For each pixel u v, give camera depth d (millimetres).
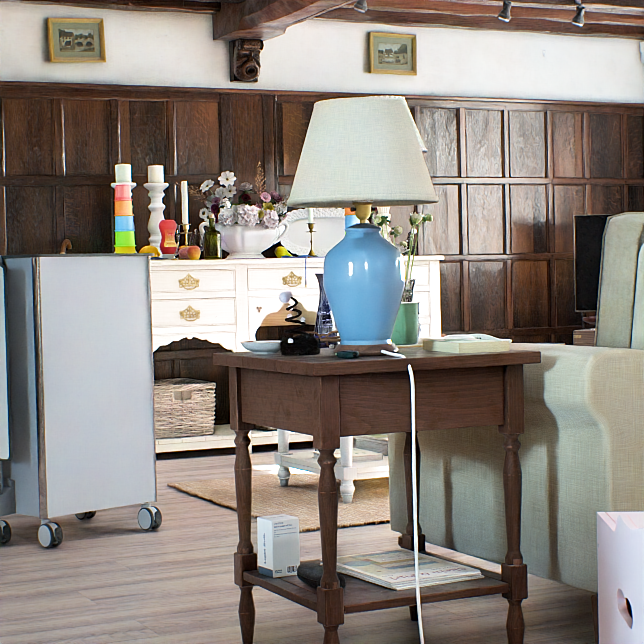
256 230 6934
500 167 7867
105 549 4380
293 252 7172
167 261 6453
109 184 6929
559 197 8033
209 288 6561
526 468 3202
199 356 7131
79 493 4503
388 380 2872
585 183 8095
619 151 8203
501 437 3287
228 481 5688
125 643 3240
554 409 3042
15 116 6734
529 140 7947
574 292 7717
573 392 2958
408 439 3372
